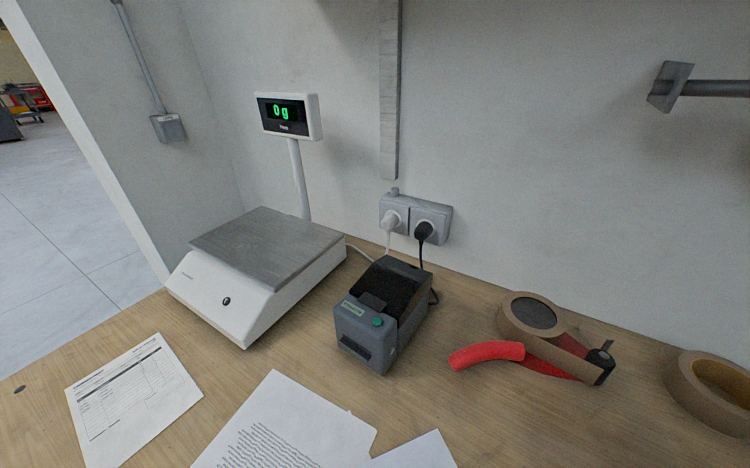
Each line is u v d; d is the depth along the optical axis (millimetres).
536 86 453
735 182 385
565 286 585
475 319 579
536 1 407
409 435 406
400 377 479
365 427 415
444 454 385
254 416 434
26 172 4186
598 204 484
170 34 807
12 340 1607
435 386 465
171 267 985
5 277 2094
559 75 432
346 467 375
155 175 869
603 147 444
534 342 486
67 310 1792
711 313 470
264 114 653
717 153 381
